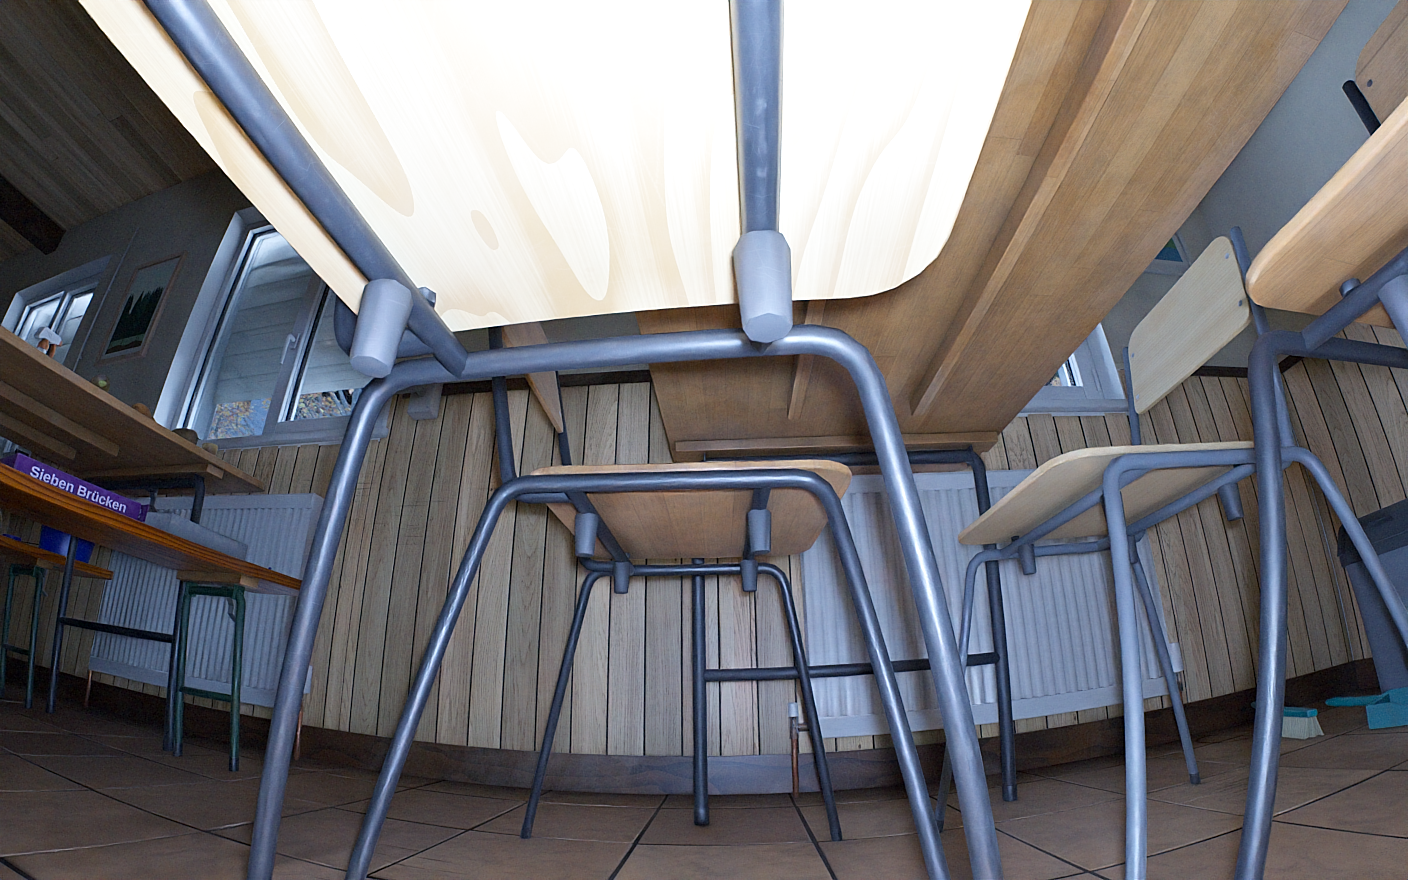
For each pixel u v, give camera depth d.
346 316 0.326
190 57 0.135
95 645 1.369
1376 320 0.283
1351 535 0.440
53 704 1.073
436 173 0.227
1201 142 0.451
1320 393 1.349
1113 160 0.495
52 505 0.635
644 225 0.265
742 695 1.350
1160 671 1.189
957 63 0.181
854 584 0.484
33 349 0.719
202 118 0.177
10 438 1.020
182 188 2.339
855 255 0.284
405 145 0.211
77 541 1.222
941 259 0.665
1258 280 0.269
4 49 1.352
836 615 1.311
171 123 2.026
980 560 0.887
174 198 2.317
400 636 1.446
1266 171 1.451
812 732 0.859
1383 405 1.105
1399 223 0.200
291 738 0.307
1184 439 1.496
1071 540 1.323
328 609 1.483
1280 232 0.239
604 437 1.615
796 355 0.852
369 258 0.243
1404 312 0.210
